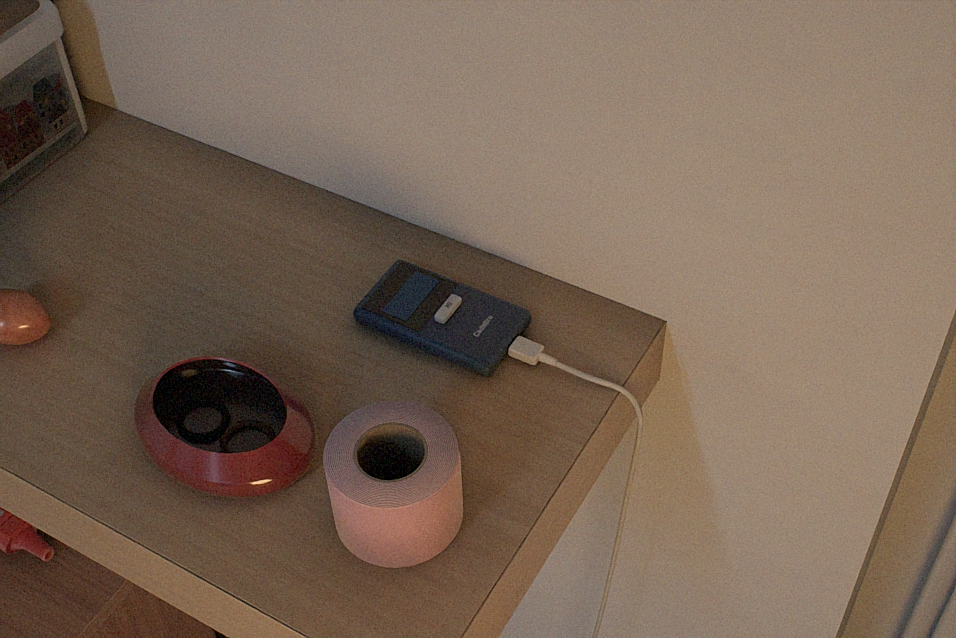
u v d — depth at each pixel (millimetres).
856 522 722
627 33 580
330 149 754
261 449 611
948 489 840
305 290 721
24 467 640
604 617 951
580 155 647
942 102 518
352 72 698
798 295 631
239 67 749
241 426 646
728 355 687
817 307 629
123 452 644
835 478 707
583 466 646
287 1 689
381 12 656
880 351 626
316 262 737
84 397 671
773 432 709
